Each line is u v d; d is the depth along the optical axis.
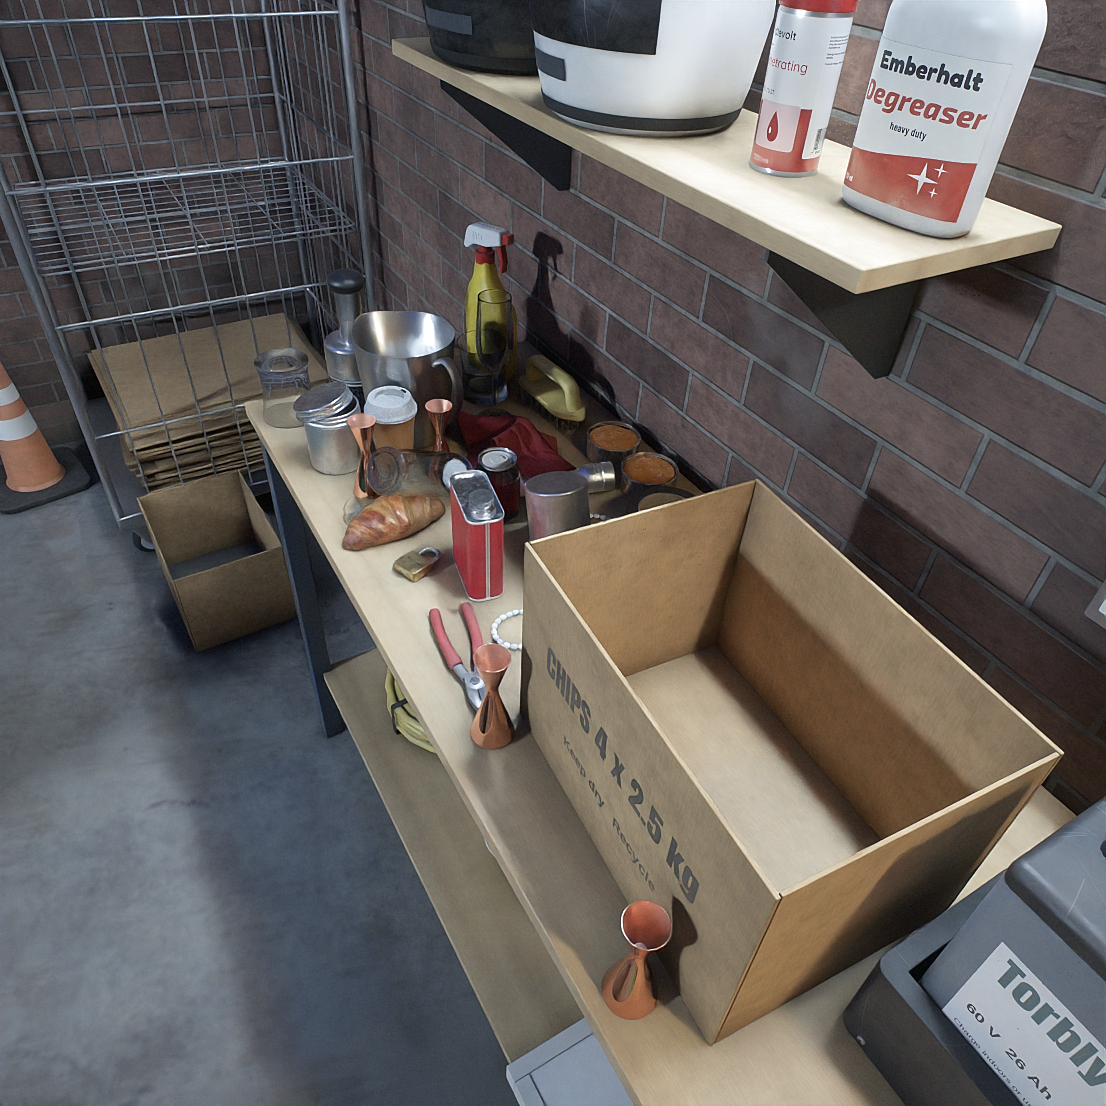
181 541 2.354
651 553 0.862
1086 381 0.731
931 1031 0.599
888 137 0.659
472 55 1.033
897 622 0.736
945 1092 0.605
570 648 0.736
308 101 2.376
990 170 0.633
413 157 1.852
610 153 0.829
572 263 1.408
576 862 0.802
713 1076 0.668
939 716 0.720
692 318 1.175
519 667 0.987
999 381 0.802
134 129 2.340
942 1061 0.598
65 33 2.193
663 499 1.192
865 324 0.837
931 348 0.856
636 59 0.793
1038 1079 0.547
